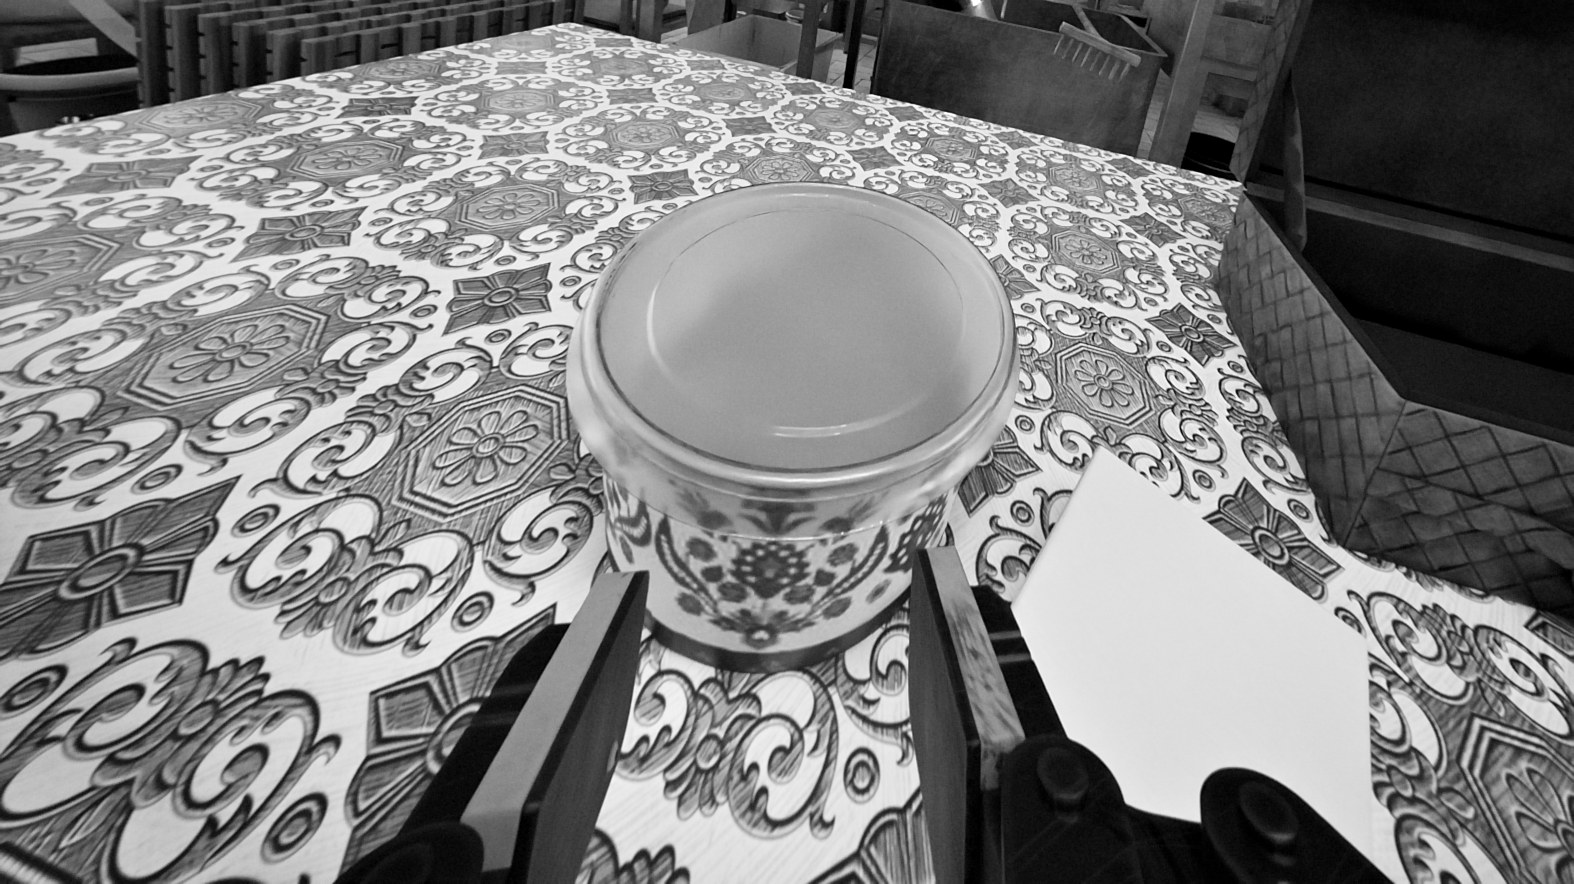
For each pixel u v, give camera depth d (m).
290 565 0.169
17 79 1.218
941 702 0.071
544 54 0.596
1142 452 0.259
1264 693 0.156
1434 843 0.156
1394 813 0.160
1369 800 0.140
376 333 0.248
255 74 0.950
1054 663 0.154
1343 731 0.151
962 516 0.218
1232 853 0.050
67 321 0.228
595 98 0.516
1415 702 0.186
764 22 2.397
